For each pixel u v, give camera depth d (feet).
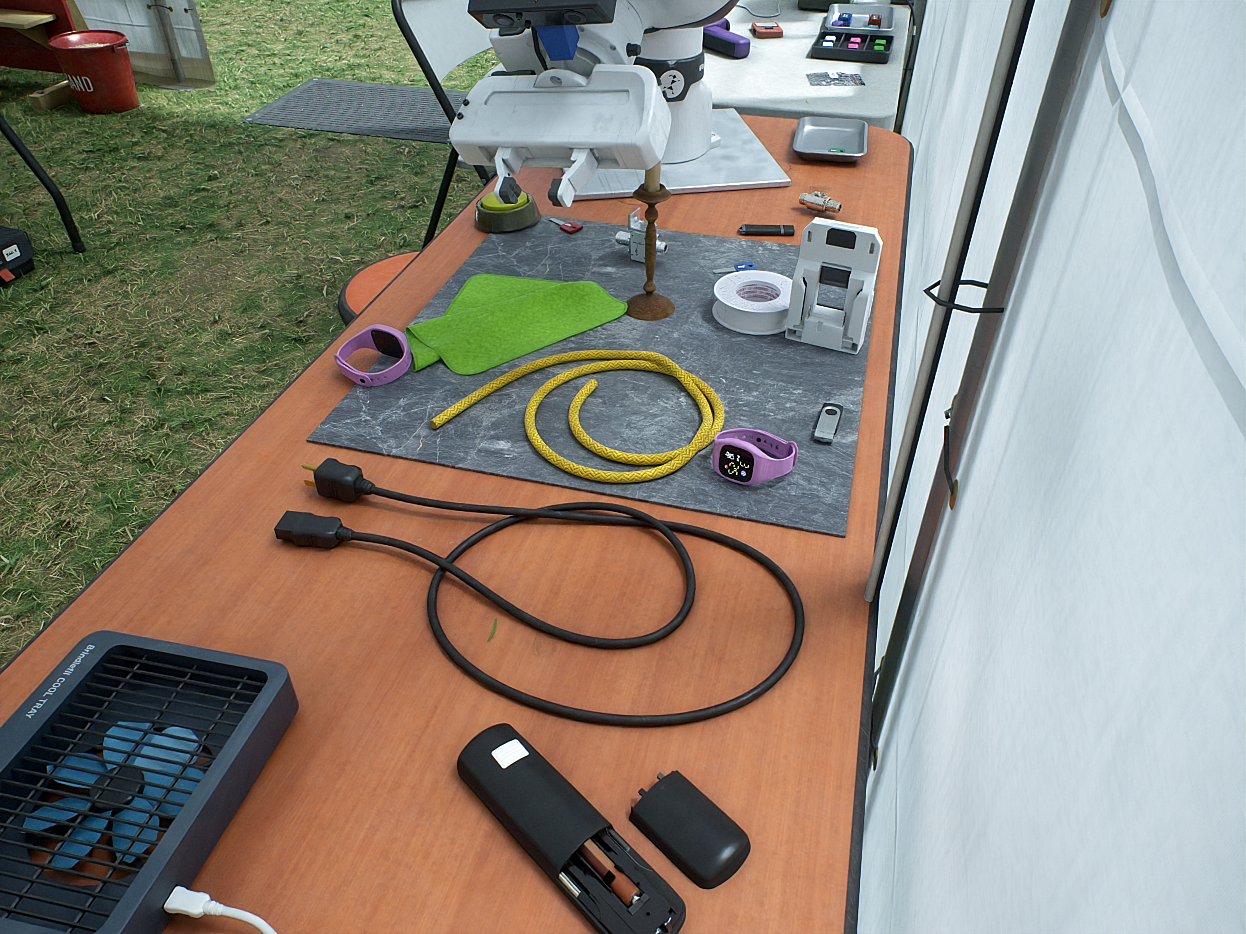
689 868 1.777
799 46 6.270
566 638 2.227
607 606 2.326
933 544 2.161
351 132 11.872
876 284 3.640
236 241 9.439
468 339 3.248
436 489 2.678
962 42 4.180
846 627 2.277
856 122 4.948
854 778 1.954
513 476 2.711
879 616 3.235
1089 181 1.282
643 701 2.102
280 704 1.971
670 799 1.861
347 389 3.074
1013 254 1.739
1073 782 0.920
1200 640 0.696
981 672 1.412
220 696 2.072
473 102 2.765
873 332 3.374
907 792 1.969
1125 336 0.975
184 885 1.732
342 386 3.088
